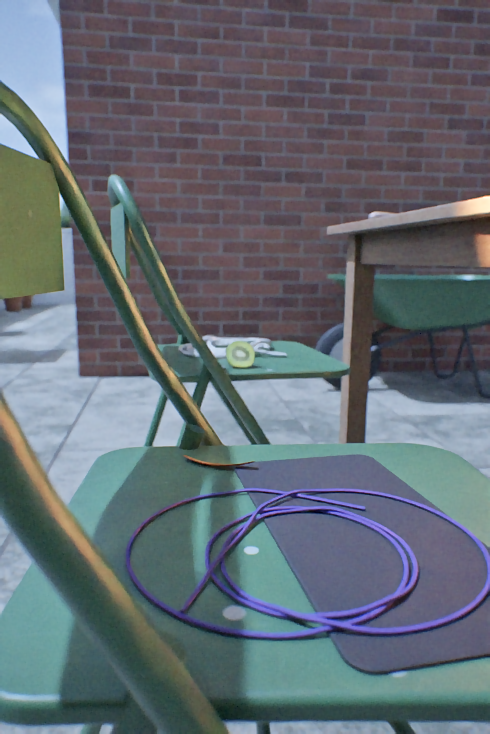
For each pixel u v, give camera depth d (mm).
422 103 3041
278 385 2927
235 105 2913
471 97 3071
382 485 498
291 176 3015
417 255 1041
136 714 257
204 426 610
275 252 3080
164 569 364
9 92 445
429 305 2579
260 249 3064
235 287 3085
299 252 3099
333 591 339
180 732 233
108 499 467
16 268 469
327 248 3116
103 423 2225
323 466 541
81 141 2837
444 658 284
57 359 3587
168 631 305
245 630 306
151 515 433
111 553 383
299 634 299
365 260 1315
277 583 350
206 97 2881
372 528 415
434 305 2582
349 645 292
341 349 2767
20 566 1202
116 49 2788
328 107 2975
